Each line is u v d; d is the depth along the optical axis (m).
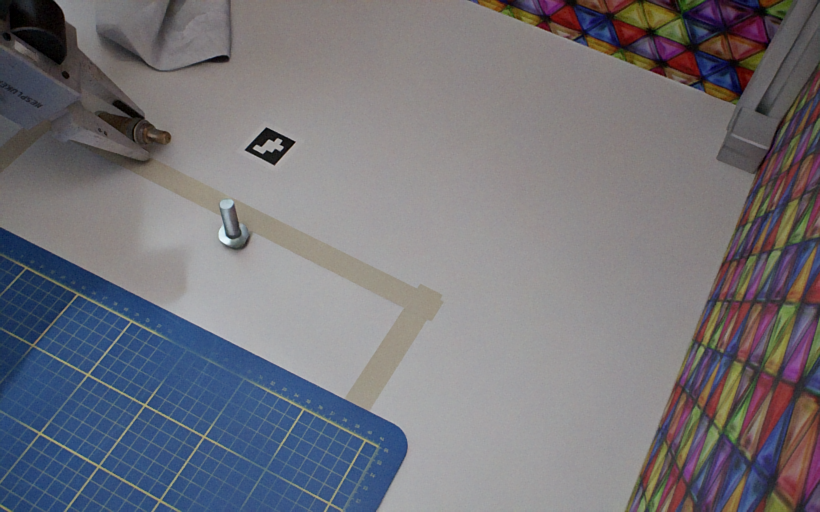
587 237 0.681
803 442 0.262
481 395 0.595
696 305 0.649
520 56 0.799
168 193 0.682
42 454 0.551
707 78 0.772
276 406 0.579
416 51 0.795
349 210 0.683
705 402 0.457
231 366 0.595
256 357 0.600
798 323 0.338
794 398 0.294
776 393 0.321
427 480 0.558
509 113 0.755
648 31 0.765
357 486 0.550
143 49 0.742
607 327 0.633
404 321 0.626
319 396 0.585
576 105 0.766
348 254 0.658
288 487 0.548
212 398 0.580
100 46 0.775
